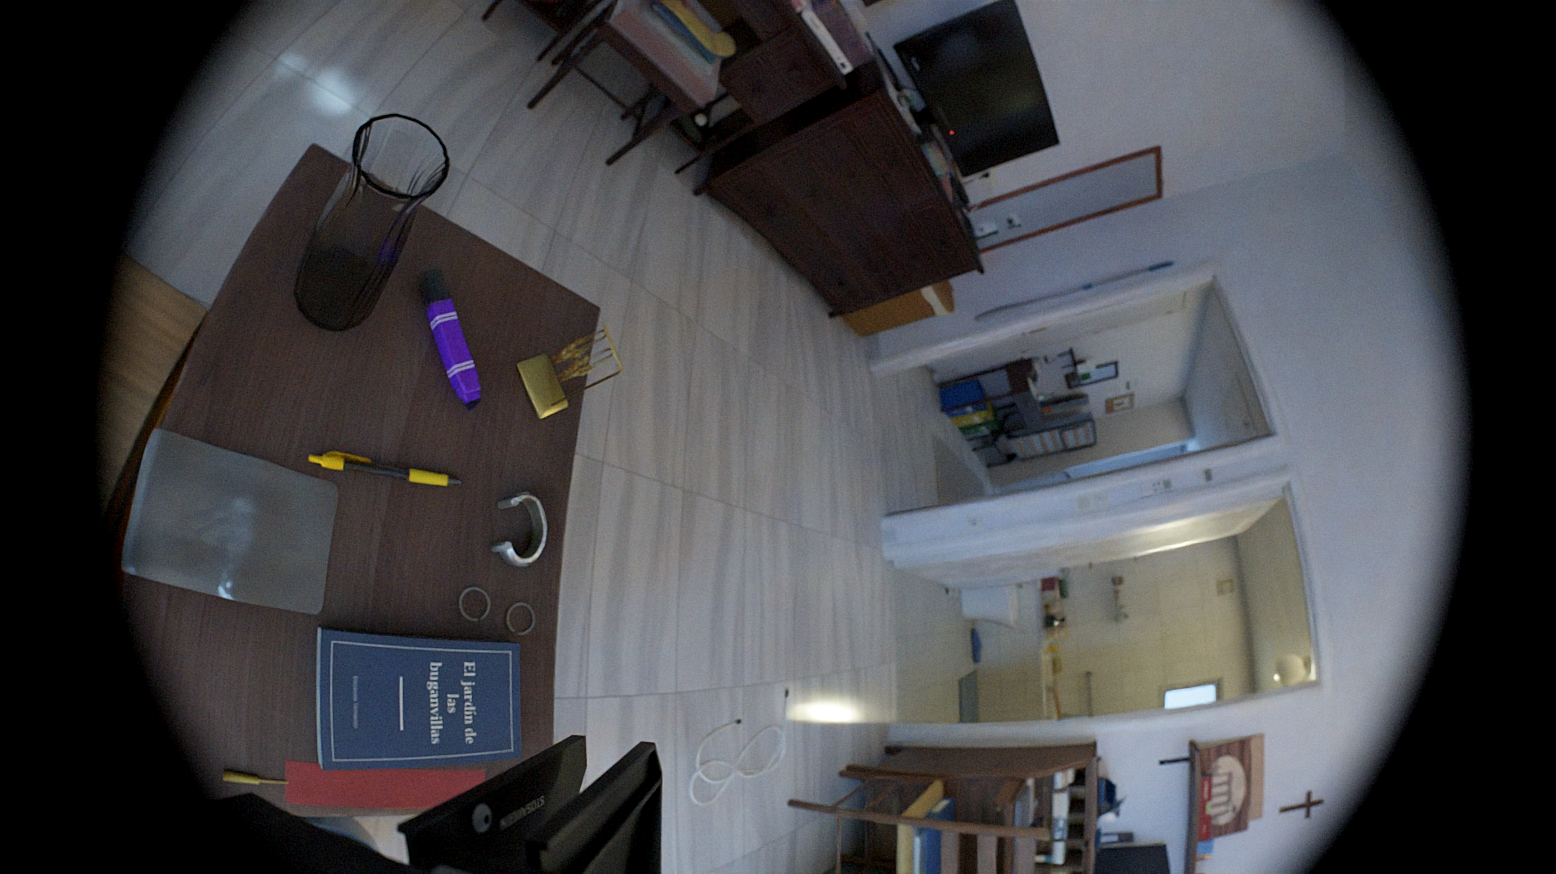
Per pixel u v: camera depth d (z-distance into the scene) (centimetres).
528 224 121.2
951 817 148.4
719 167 183.2
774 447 198.4
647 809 11.4
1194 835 118.2
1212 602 330.6
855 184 183.6
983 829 113.5
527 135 124.1
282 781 20.8
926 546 248.9
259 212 61.8
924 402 389.1
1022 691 348.5
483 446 44.7
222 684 19.8
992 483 566.9
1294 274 169.9
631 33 106.0
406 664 31.3
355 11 76.1
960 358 399.5
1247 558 306.6
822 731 180.4
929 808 144.8
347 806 24.2
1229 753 132.5
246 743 19.8
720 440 171.8
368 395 35.6
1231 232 195.0
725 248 200.8
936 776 166.0
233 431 25.0
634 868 9.7
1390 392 129.4
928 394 404.7
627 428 138.4
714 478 164.8
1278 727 125.8
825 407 242.8
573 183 137.3
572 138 139.4
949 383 428.7
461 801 7.1
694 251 182.6
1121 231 234.6
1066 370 413.7
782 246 218.7
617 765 10.7
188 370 22.1
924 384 401.2
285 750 22.1
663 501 143.7
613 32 105.4
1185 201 214.4
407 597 34.9
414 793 29.2
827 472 229.9
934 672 292.7
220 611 21.4
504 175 116.0
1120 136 191.8
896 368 299.6
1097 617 388.8
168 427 20.4
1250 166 186.8
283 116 64.3
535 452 49.7
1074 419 446.8
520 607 43.9
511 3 121.6
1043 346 378.4
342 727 25.3
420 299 41.1
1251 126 164.6
